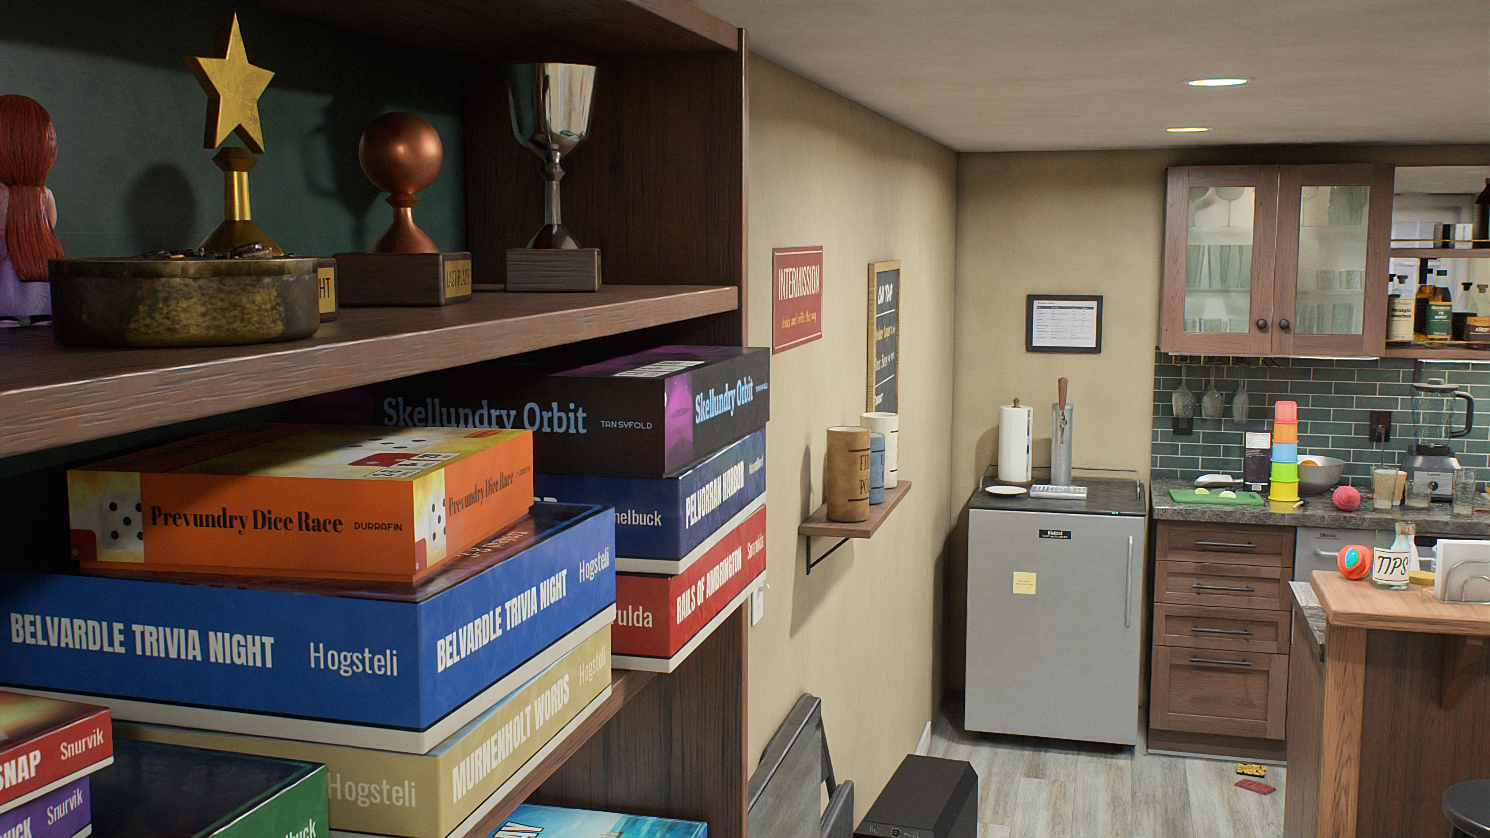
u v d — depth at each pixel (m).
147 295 0.598
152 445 0.934
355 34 1.163
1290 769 3.791
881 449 3.160
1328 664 3.223
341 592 0.736
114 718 0.780
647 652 1.042
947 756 5.088
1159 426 5.470
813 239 3.001
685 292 1.161
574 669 0.918
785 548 2.838
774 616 2.763
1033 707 5.099
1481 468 5.192
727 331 1.316
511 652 0.822
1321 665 3.306
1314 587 3.244
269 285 0.623
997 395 5.628
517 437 0.913
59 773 0.566
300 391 0.611
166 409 0.525
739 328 1.313
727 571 1.186
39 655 0.789
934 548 5.246
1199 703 5.004
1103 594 4.986
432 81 1.295
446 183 1.328
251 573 0.774
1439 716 3.186
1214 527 4.911
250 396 0.576
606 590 0.962
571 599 0.904
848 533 2.914
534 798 1.427
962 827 3.501
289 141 1.076
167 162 0.939
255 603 0.744
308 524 0.761
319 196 1.118
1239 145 5.125
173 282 0.599
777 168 2.668
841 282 3.320
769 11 2.006
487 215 1.365
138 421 0.510
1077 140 4.839
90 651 0.779
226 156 0.742
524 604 0.836
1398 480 4.893
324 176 1.125
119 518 0.781
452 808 0.744
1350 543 4.783
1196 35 2.253
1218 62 2.613
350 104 1.159
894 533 4.263
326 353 0.630
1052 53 2.479
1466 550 3.008
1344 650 3.211
